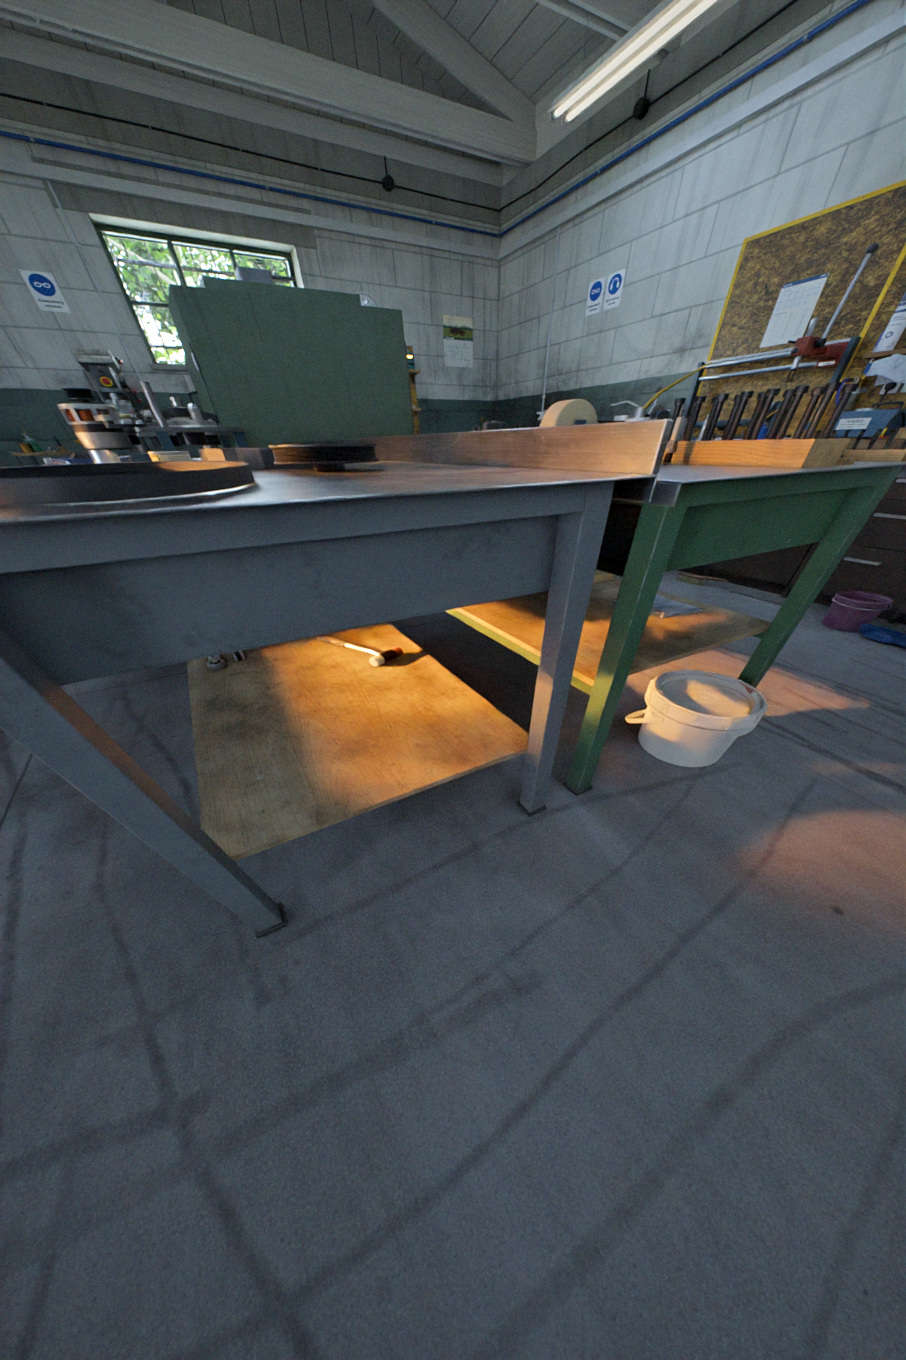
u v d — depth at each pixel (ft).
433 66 8.885
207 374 5.287
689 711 3.108
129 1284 1.399
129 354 9.513
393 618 1.588
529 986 2.143
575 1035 1.963
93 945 2.361
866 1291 1.362
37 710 1.100
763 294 7.246
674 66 7.092
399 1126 1.712
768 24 6.084
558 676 2.136
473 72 8.547
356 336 5.727
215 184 8.632
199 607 1.241
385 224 10.132
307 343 5.540
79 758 1.236
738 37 6.372
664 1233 1.469
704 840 2.901
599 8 6.317
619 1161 1.617
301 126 8.688
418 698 3.265
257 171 8.766
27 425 9.510
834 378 6.684
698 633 3.189
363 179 9.490
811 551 6.577
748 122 6.639
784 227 6.711
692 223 7.731
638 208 8.352
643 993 2.107
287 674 3.649
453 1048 1.929
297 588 1.343
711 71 6.751
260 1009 2.077
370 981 2.176
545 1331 1.311
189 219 8.751
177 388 10.252
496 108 9.029
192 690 3.438
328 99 7.882
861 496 2.529
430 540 1.454
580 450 1.657
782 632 3.215
